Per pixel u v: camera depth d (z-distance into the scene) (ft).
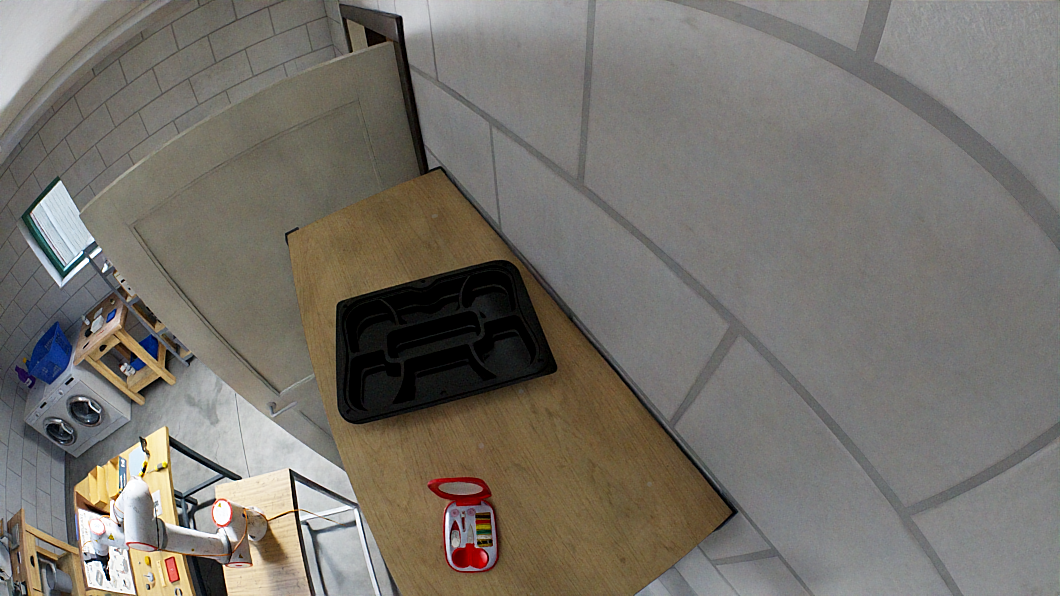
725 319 1.049
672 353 1.349
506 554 1.292
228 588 3.090
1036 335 0.283
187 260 2.451
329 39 6.514
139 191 1.779
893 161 0.461
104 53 2.560
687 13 0.658
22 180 2.353
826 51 0.468
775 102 0.615
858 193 0.553
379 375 1.753
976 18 0.190
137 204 1.818
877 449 0.695
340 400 1.561
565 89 1.170
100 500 3.119
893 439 0.645
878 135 0.464
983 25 0.186
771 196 0.737
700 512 1.376
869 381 0.675
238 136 2.173
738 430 1.184
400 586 1.185
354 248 2.300
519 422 1.633
